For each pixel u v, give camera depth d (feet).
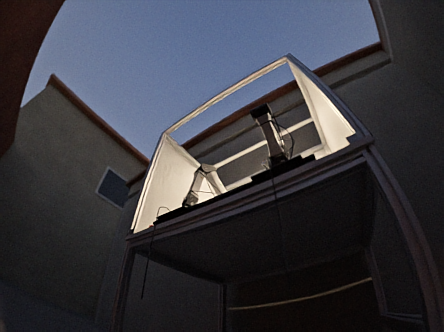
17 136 10.651
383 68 5.911
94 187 16.844
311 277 4.046
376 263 2.897
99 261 14.300
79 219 14.266
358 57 7.170
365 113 5.559
